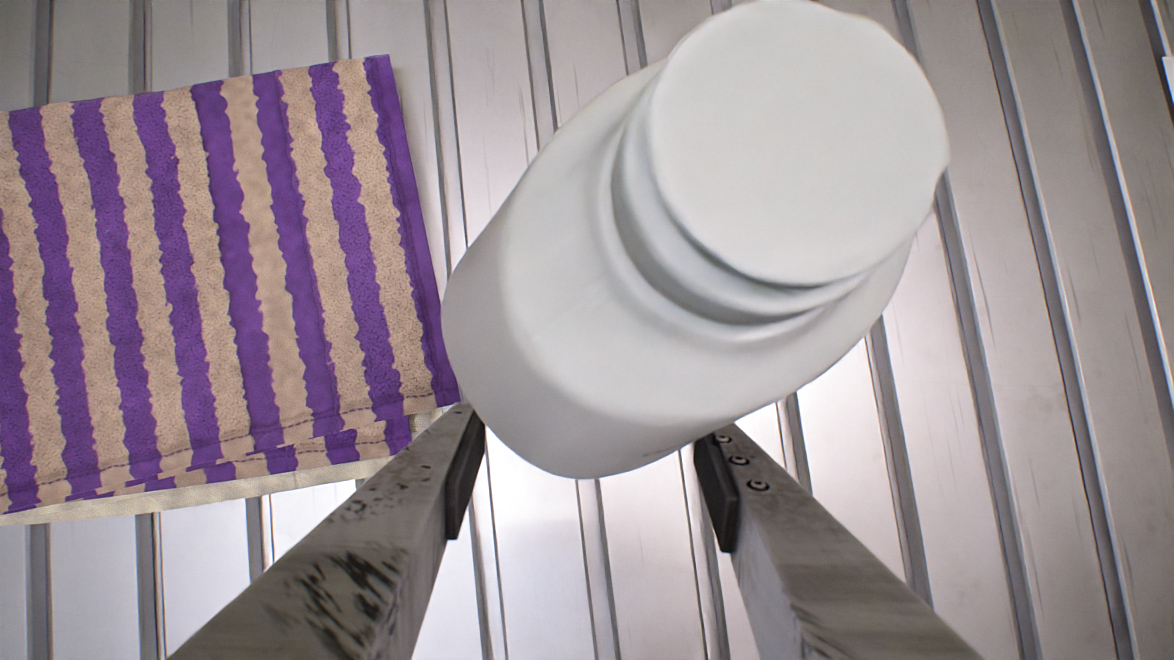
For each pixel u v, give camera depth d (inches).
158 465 10.59
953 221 13.09
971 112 13.41
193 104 11.40
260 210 11.33
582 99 12.98
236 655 2.75
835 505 12.04
